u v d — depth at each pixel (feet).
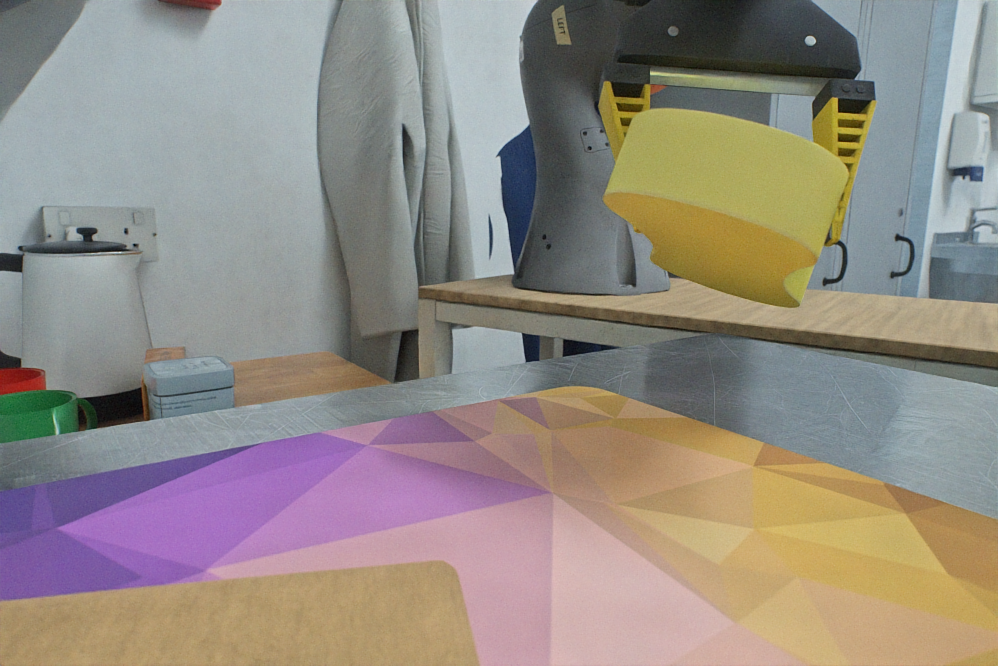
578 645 0.628
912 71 5.124
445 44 4.497
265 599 0.682
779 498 0.947
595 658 0.610
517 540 0.822
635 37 1.218
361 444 1.134
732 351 1.945
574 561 0.775
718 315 2.627
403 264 3.938
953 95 8.674
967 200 9.419
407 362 4.431
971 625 0.667
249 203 3.951
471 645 0.617
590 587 0.723
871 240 5.188
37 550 0.782
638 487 0.979
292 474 1.006
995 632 0.657
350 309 4.420
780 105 4.267
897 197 5.310
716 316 2.604
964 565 0.777
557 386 1.555
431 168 4.058
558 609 0.683
